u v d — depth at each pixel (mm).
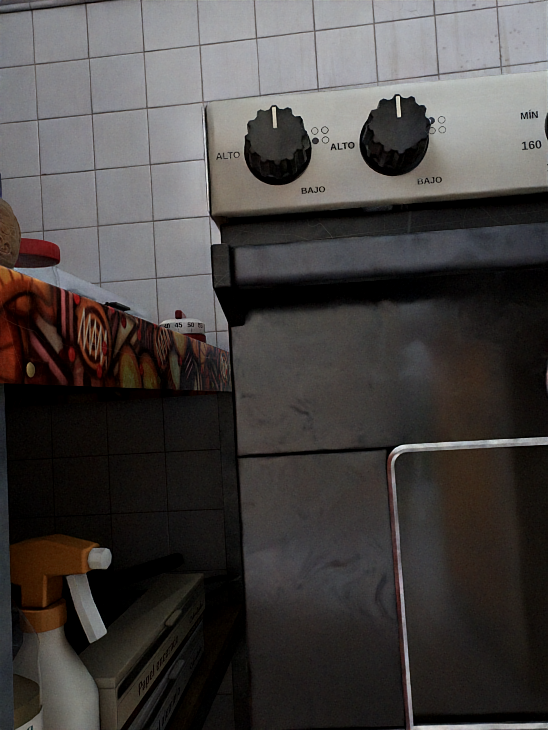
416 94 427
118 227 1185
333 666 431
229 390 947
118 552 1156
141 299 1174
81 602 466
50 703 452
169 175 1180
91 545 476
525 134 422
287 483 439
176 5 1194
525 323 435
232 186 431
